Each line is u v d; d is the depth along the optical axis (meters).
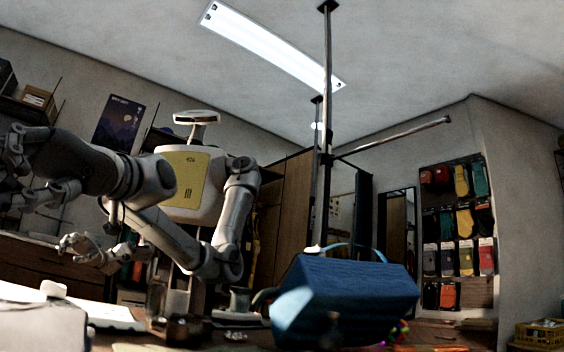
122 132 2.036
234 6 1.473
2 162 0.159
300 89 2.248
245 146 2.790
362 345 0.471
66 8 1.384
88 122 1.864
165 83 2.306
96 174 0.272
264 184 2.688
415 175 2.219
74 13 1.440
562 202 1.596
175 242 0.477
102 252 0.733
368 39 1.601
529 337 1.060
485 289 1.435
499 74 1.559
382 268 0.451
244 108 2.631
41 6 1.321
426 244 1.854
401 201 2.248
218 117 1.005
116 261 0.776
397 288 0.409
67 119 1.755
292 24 1.581
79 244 0.644
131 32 1.681
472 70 1.614
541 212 1.542
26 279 1.062
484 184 1.607
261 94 2.381
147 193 0.352
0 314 0.172
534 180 1.632
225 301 2.059
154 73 2.165
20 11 1.319
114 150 1.972
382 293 0.390
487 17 1.167
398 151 2.440
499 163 1.642
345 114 2.518
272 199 2.490
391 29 1.477
